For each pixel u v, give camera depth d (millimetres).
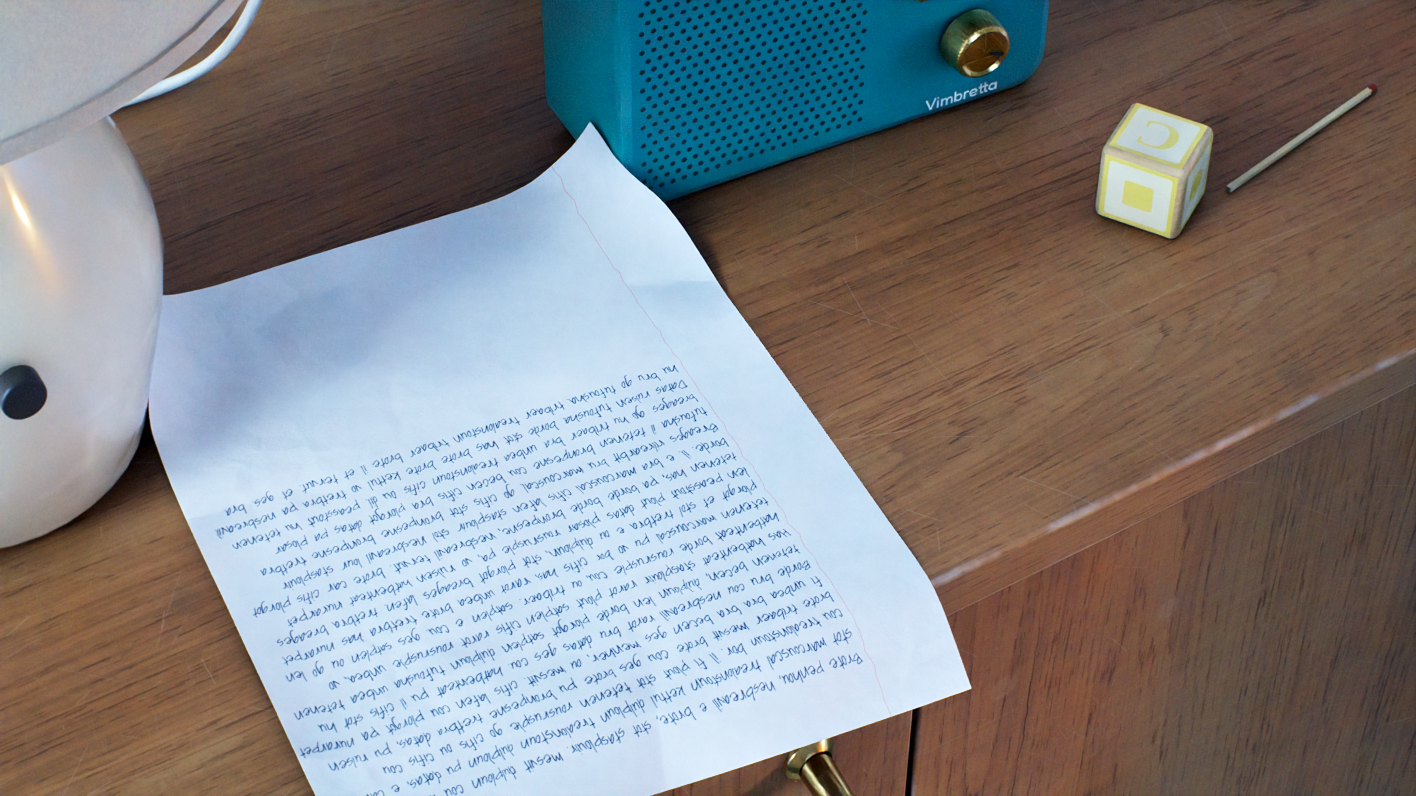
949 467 943
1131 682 1048
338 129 1073
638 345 984
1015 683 999
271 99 1086
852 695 883
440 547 913
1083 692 1032
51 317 838
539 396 965
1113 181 1022
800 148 1054
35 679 869
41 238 830
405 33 1118
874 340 988
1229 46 1118
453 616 891
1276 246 1028
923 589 903
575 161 1034
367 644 882
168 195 1044
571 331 989
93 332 853
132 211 870
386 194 1044
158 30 735
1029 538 920
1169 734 1094
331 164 1057
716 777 927
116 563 907
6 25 696
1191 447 951
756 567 908
